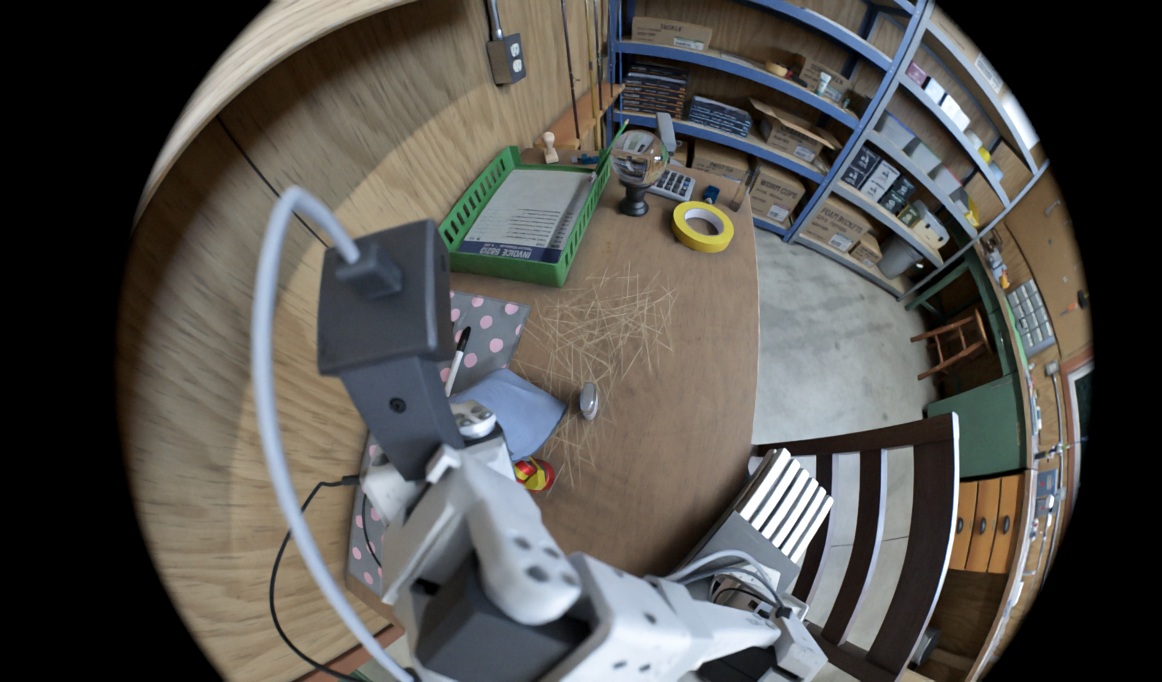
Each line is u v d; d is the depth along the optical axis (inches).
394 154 9.93
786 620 3.99
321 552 8.76
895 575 29.22
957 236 27.58
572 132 24.77
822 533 13.74
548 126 25.54
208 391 3.05
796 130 30.06
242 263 4.00
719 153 47.83
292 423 7.97
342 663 6.07
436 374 3.12
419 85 8.44
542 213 18.43
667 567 11.82
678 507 12.88
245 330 4.87
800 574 13.76
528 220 18.20
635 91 35.46
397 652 26.10
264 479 5.83
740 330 16.11
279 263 5.95
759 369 46.35
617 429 14.21
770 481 11.71
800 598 12.28
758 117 41.70
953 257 28.90
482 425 4.39
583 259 17.69
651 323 16.17
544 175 20.15
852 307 51.80
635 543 12.29
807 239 53.40
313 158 5.40
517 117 19.32
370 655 9.33
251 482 4.98
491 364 15.24
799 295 52.04
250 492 4.79
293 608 4.90
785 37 20.19
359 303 2.22
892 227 36.41
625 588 2.30
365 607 11.36
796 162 37.12
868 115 19.68
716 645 2.38
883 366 46.74
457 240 18.09
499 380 11.09
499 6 8.13
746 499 11.76
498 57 11.61
